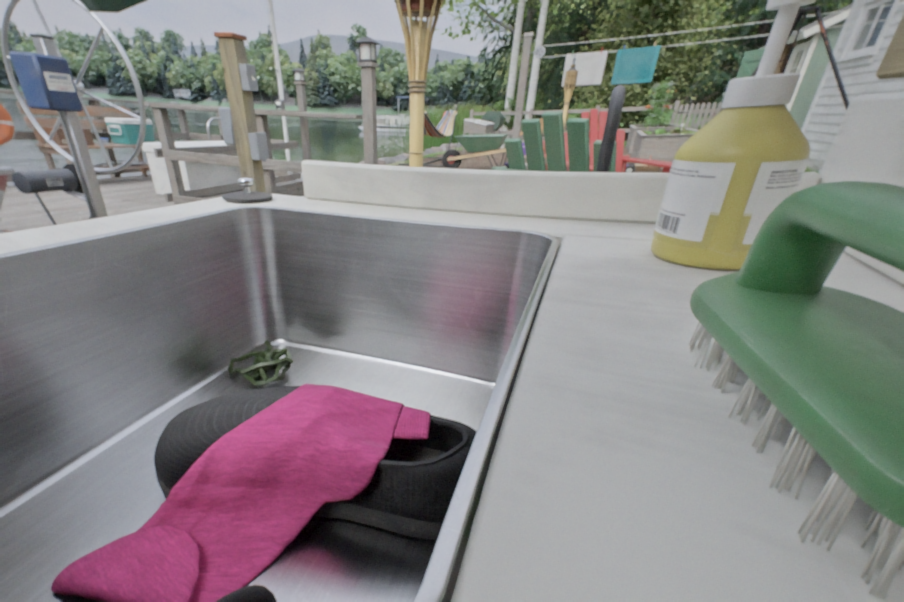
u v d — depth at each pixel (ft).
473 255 1.634
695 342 0.772
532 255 1.545
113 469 1.368
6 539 1.181
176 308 1.636
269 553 1.086
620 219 1.673
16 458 1.270
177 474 1.156
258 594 0.421
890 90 19.458
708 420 0.613
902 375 0.497
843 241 0.521
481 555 0.421
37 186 9.578
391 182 1.934
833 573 0.431
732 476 0.525
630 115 51.777
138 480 1.325
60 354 1.326
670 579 0.412
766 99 1.079
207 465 1.121
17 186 9.602
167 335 1.614
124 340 1.480
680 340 0.818
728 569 0.425
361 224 1.761
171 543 1.095
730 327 0.601
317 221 1.828
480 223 1.686
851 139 1.369
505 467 0.519
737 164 1.080
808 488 0.517
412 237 1.700
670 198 1.202
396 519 1.125
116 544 1.115
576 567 0.416
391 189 1.945
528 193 1.751
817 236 0.641
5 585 1.079
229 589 1.028
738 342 0.574
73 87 9.223
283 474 1.121
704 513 0.477
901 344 0.558
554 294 1.017
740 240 1.127
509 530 0.445
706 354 0.774
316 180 2.061
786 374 0.495
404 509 1.102
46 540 1.170
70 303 1.334
